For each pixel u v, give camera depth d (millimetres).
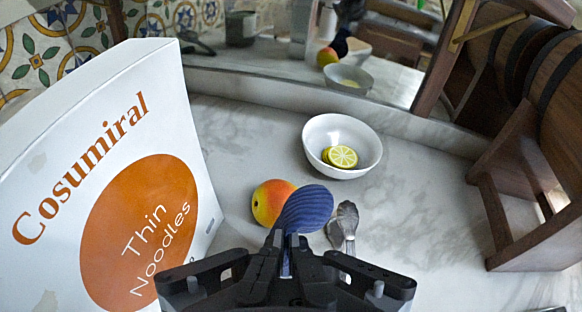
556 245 174
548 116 214
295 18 357
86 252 82
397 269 272
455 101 386
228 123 446
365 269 102
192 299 77
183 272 87
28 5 169
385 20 322
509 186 368
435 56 334
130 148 112
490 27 192
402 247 297
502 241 261
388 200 356
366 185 374
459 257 284
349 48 377
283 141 426
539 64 229
